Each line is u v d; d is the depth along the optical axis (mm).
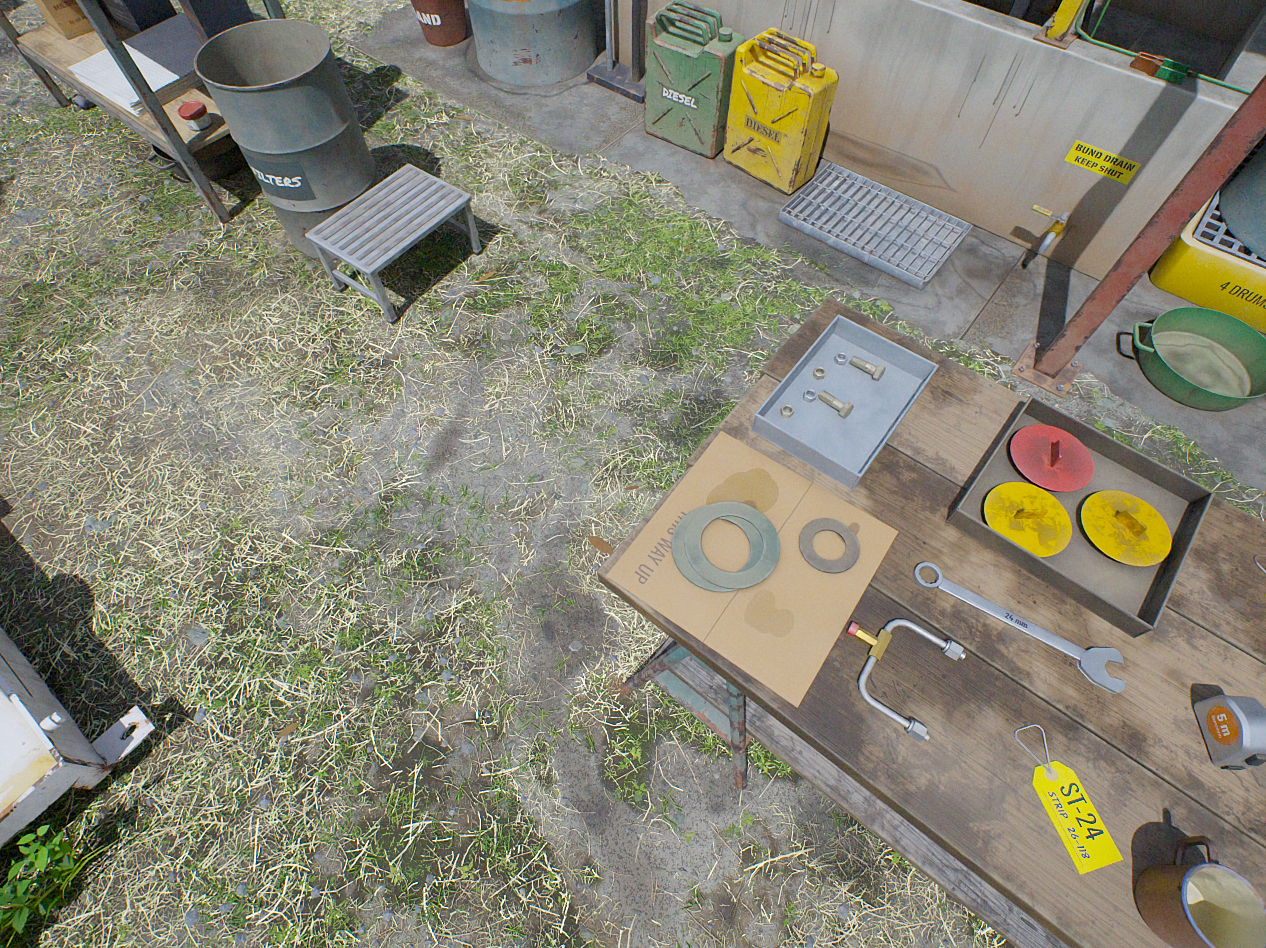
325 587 1750
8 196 2578
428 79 2993
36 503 1880
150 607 1717
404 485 1910
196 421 2027
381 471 1935
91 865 1425
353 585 1753
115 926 1369
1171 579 875
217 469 1938
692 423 2023
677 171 2650
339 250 2069
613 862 1428
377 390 2088
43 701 1469
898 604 900
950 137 2319
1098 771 787
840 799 1212
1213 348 2166
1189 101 1849
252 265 2379
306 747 1547
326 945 1353
